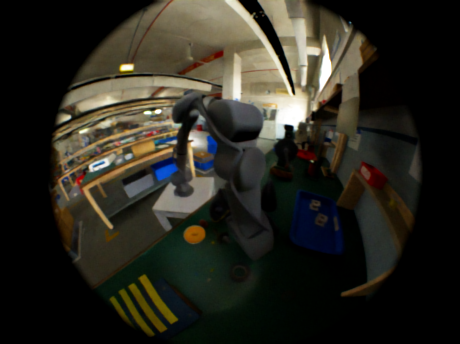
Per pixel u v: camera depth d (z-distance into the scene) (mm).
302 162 909
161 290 101
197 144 4383
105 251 420
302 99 4136
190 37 1149
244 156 144
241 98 5895
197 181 683
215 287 167
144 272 149
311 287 133
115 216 905
